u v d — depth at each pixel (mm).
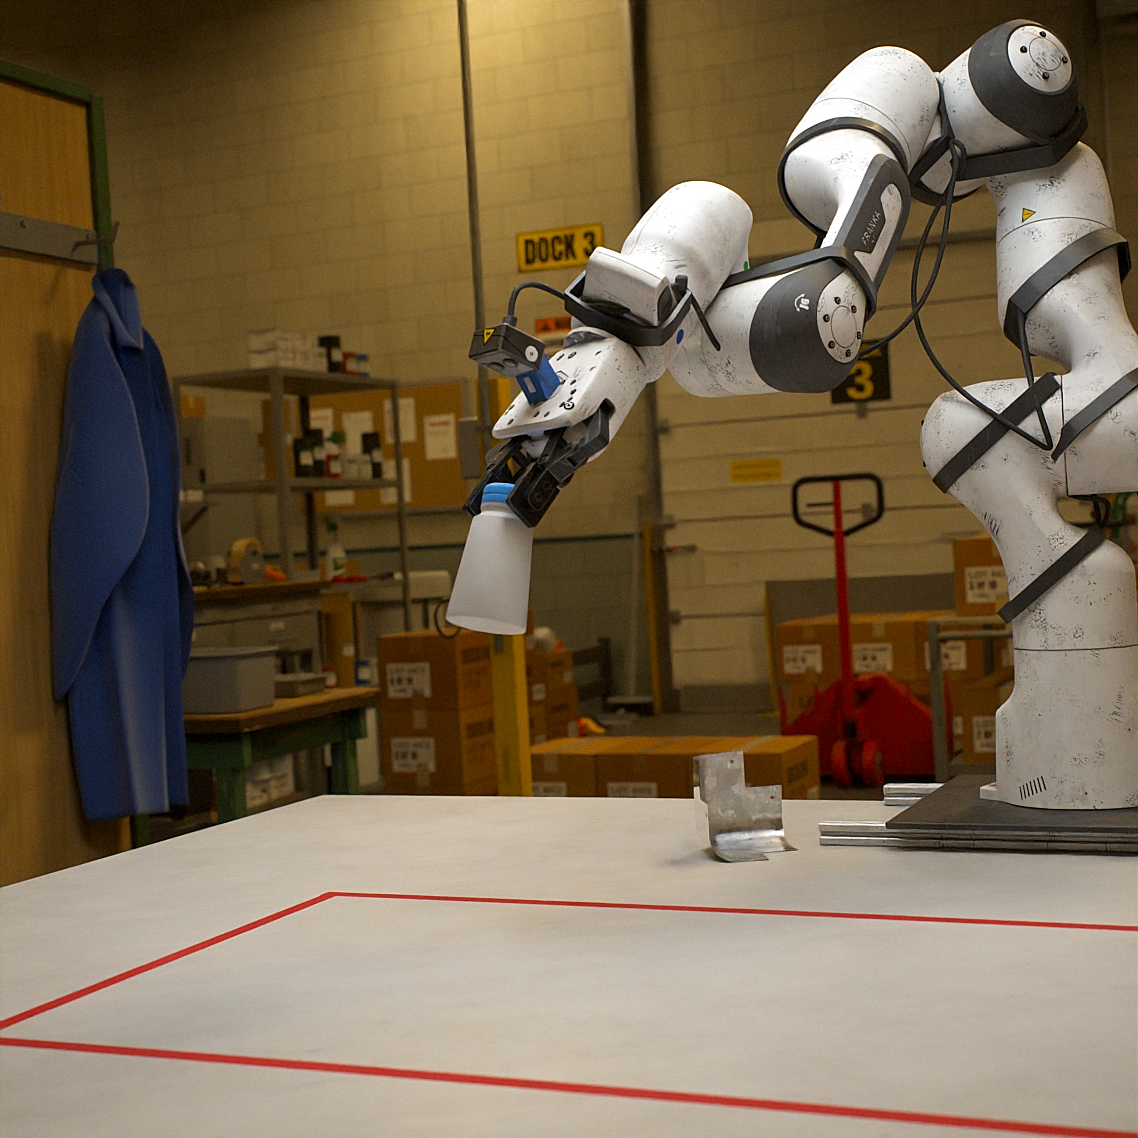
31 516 3079
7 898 1611
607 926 1351
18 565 3044
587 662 10229
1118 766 1598
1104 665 1603
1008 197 1709
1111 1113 877
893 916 1331
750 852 1619
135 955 1347
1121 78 9361
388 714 6062
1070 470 1612
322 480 6714
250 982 1241
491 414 4087
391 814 1975
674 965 1219
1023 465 1614
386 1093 972
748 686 10205
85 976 1289
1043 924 1280
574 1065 1003
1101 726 1601
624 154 10465
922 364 9747
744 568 10190
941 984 1132
